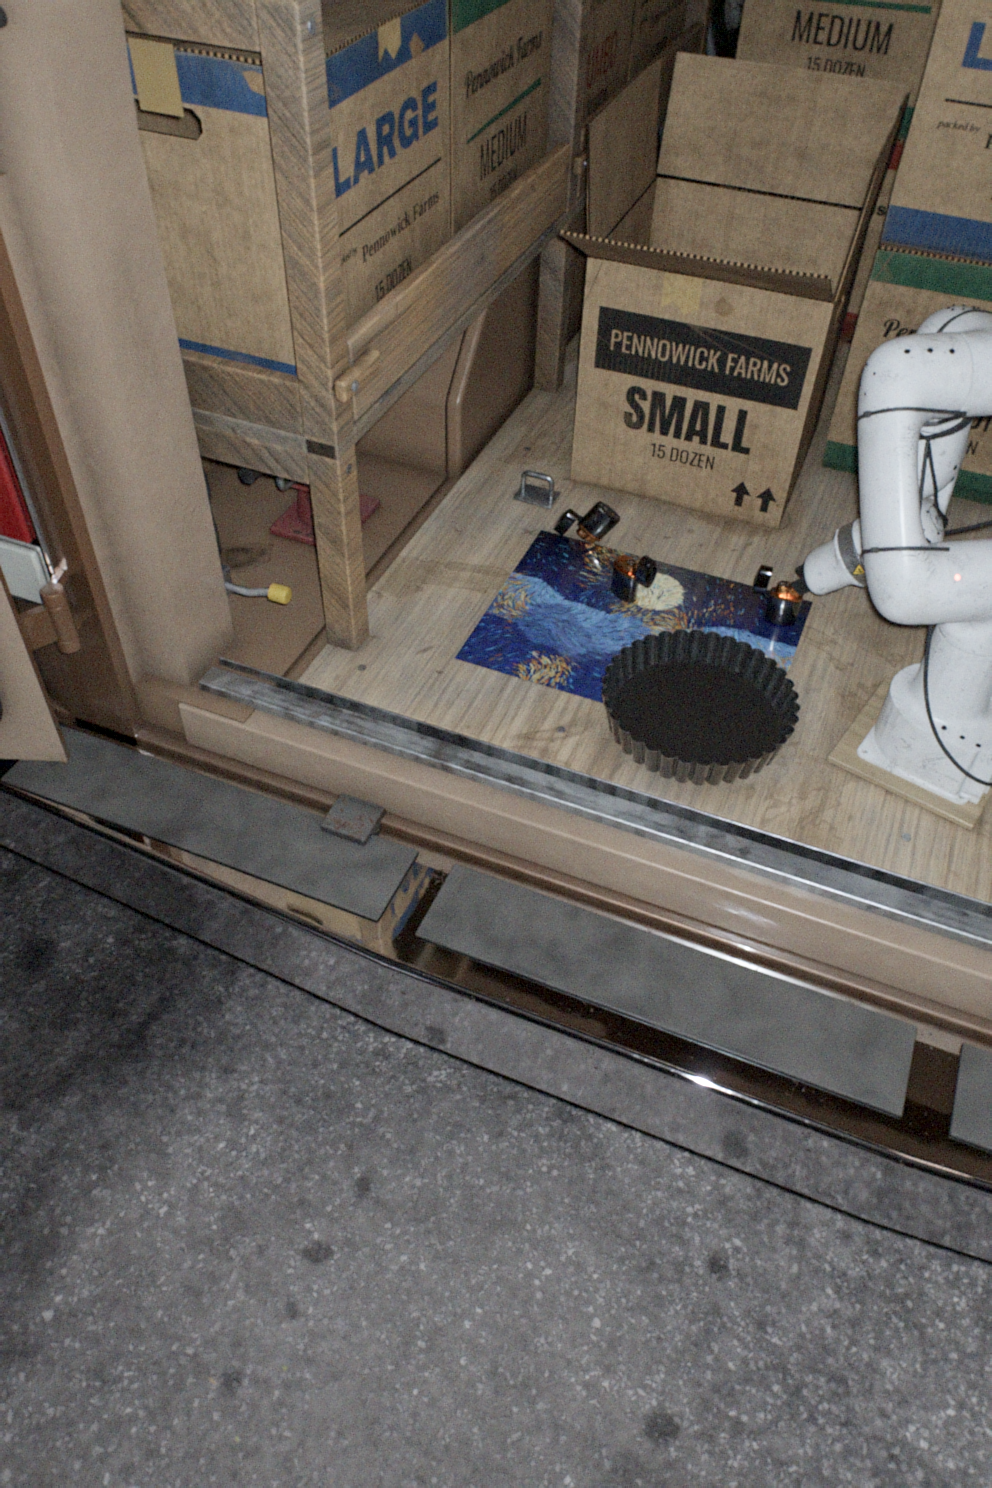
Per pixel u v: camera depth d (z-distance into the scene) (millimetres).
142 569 1241
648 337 1470
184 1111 1524
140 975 1669
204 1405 1280
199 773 1359
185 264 1167
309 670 1365
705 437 1536
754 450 1522
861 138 1517
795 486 1676
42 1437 1254
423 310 1278
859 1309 1371
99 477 1167
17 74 895
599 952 1192
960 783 1217
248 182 1076
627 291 1438
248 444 1226
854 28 1724
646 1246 1417
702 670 1379
